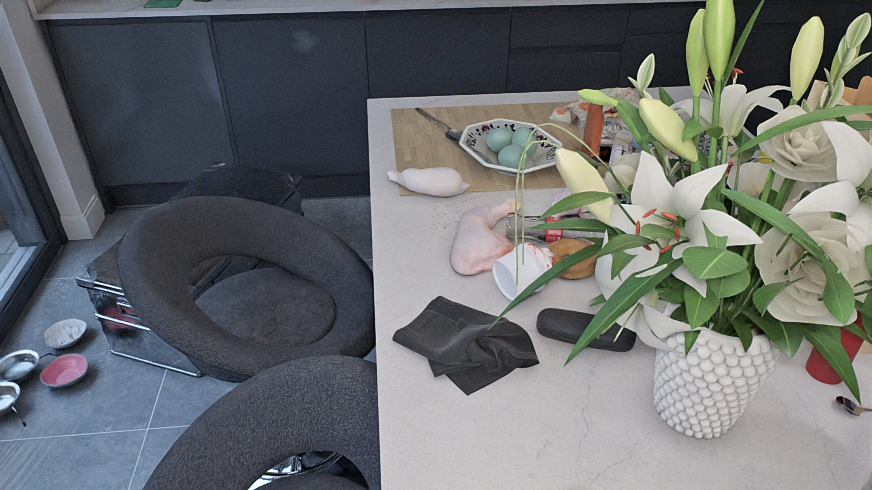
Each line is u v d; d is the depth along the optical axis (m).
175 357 2.183
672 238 0.623
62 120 2.670
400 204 1.393
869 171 0.644
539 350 1.044
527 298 1.147
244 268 2.331
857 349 0.946
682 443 0.901
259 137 2.867
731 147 1.424
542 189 1.445
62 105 2.677
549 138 1.535
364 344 1.439
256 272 1.664
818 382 0.992
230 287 1.610
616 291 0.701
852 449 0.894
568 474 0.861
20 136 2.512
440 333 1.063
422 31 2.669
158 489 1.041
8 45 2.360
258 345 1.362
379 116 1.745
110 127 2.769
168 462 1.063
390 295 1.152
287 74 2.715
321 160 2.965
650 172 0.672
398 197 1.416
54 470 1.913
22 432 2.022
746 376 0.793
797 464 0.874
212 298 1.578
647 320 0.708
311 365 1.104
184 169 2.920
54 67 2.629
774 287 0.624
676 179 1.434
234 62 2.662
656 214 0.692
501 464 0.873
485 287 1.171
